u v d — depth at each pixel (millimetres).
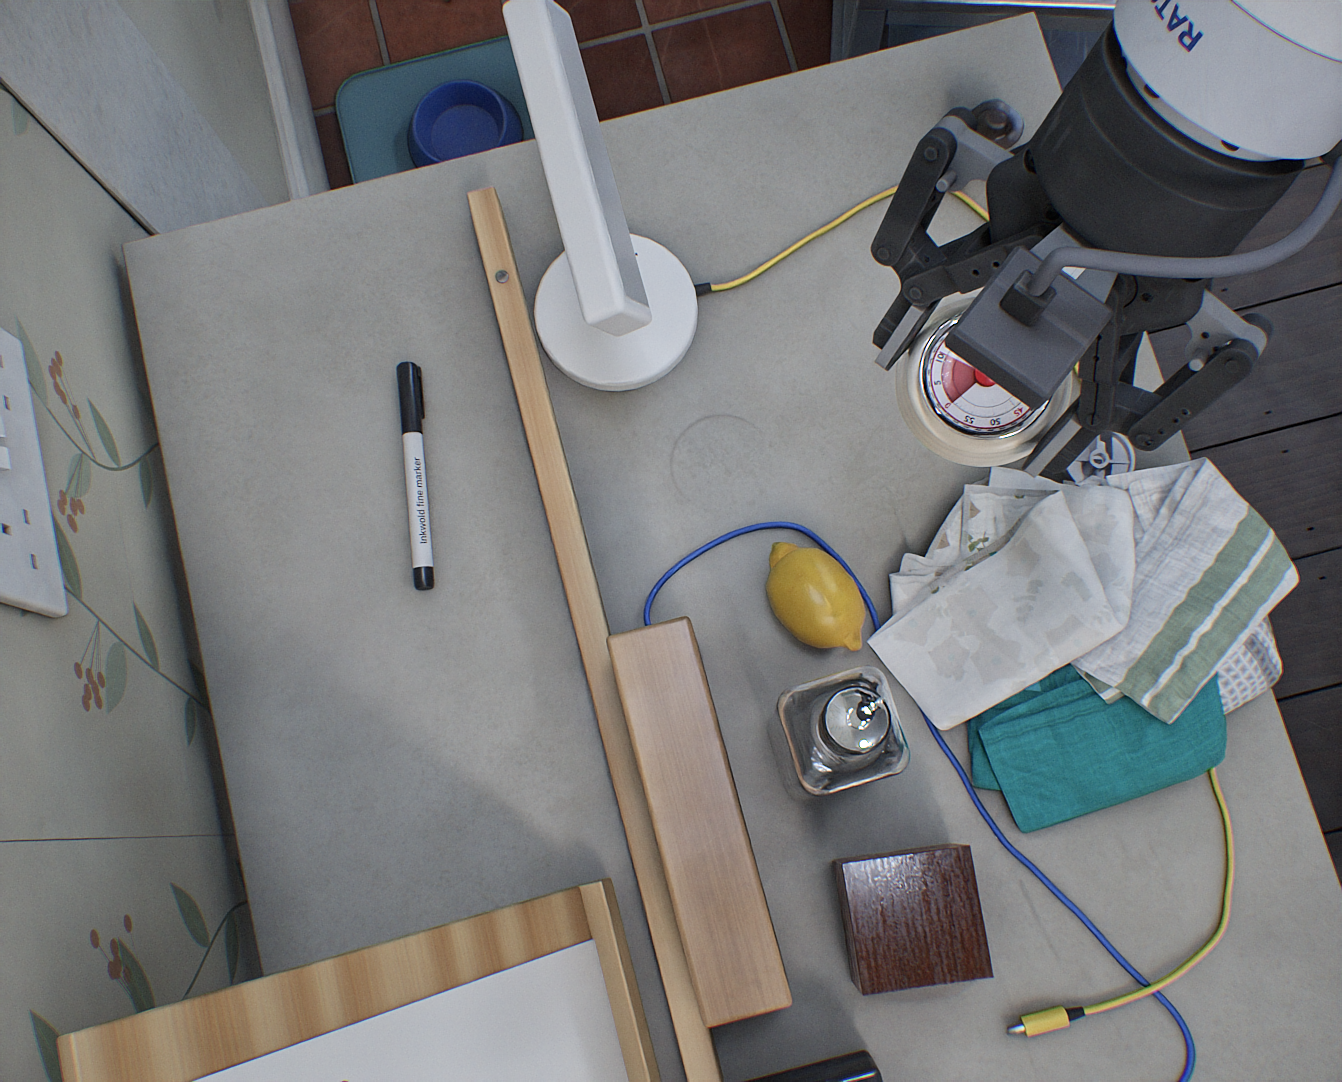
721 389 872
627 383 864
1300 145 408
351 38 1774
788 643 839
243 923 834
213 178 1215
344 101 1753
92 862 661
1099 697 789
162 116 1104
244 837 829
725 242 891
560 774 829
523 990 723
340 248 901
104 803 690
